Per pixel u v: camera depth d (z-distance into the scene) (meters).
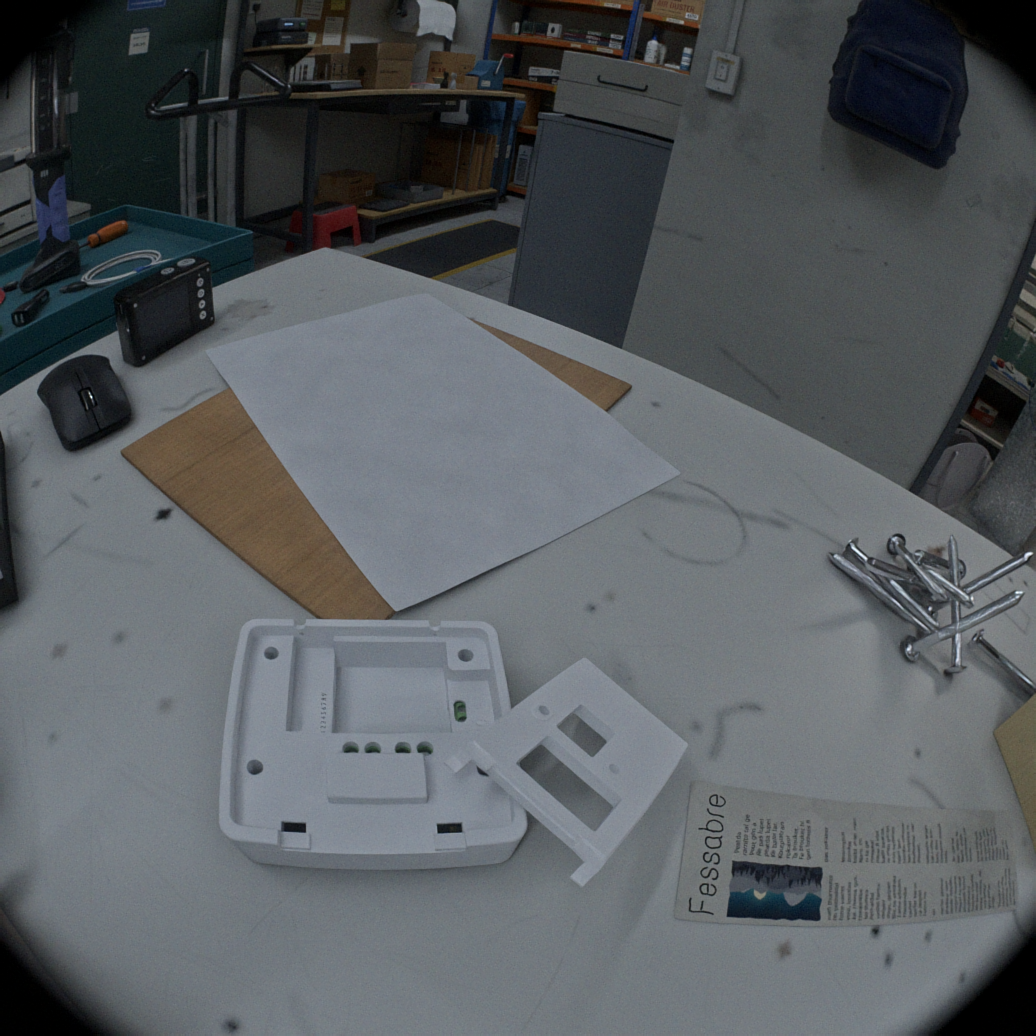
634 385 0.457
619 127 1.545
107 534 0.268
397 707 0.223
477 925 0.170
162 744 0.196
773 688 0.263
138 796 0.177
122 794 0.175
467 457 0.351
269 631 0.214
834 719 0.252
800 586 0.318
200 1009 0.123
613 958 0.165
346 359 0.417
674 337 1.621
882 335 1.282
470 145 3.325
